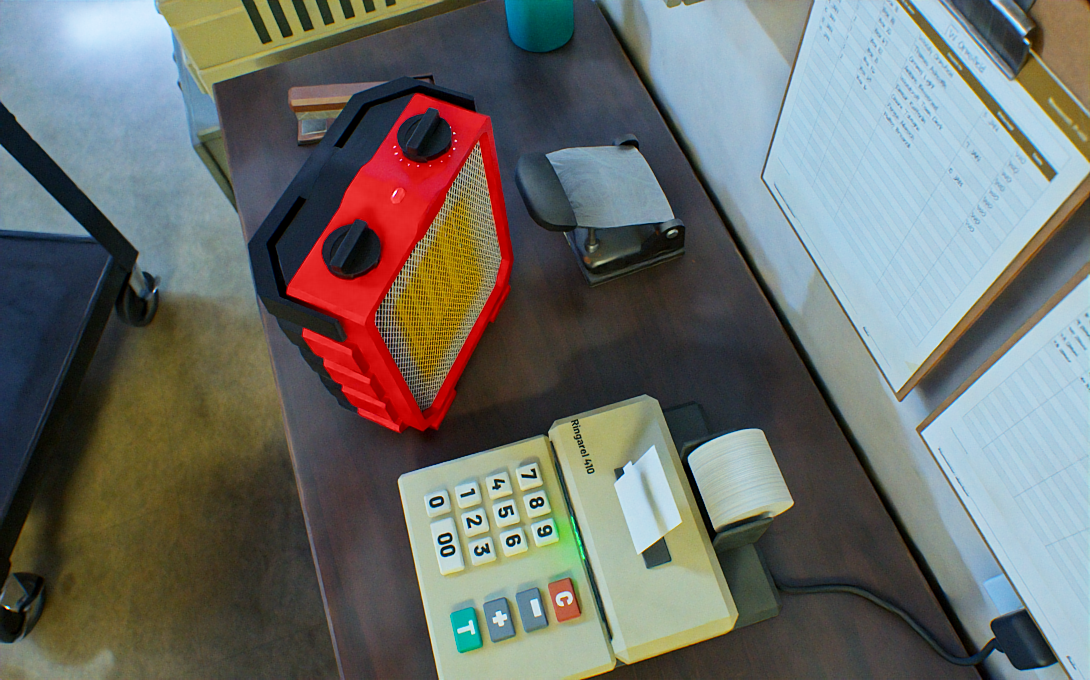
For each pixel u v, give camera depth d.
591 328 0.769
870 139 0.510
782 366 0.739
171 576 1.420
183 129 1.915
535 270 0.803
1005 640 0.533
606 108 0.896
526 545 0.624
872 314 0.582
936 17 0.415
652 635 0.568
